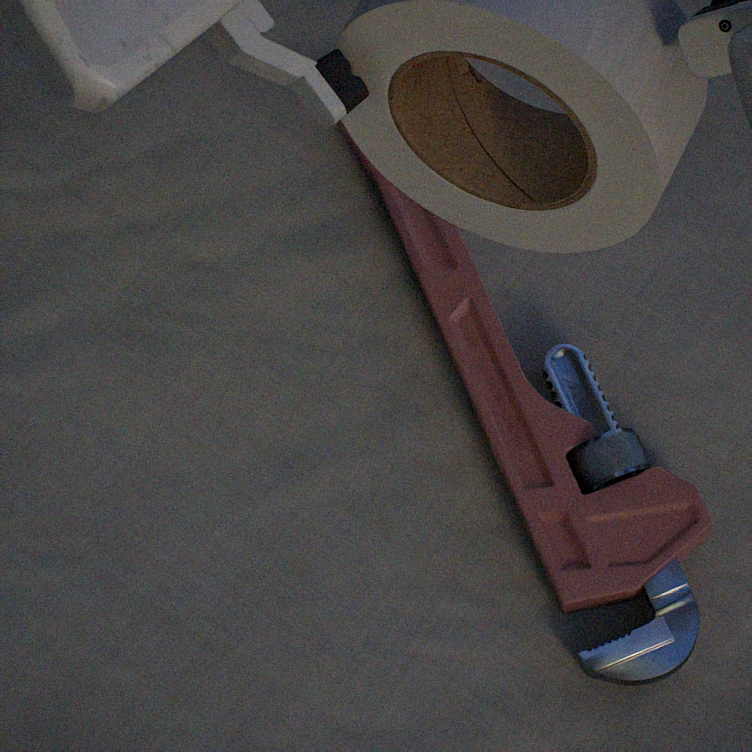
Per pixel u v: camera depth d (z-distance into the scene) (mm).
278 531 838
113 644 823
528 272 877
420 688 817
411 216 870
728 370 862
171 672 819
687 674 819
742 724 812
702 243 882
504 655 821
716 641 823
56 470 847
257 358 864
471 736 810
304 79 662
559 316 870
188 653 821
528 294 874
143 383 860
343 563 834
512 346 866
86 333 868
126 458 849
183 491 844
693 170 893
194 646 822
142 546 836
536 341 866
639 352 865
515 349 865
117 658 821
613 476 817
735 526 839
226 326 869
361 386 860
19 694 816
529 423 831
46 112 903
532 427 831
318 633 824
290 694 816
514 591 830
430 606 828
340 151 897
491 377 843
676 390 859
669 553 810
